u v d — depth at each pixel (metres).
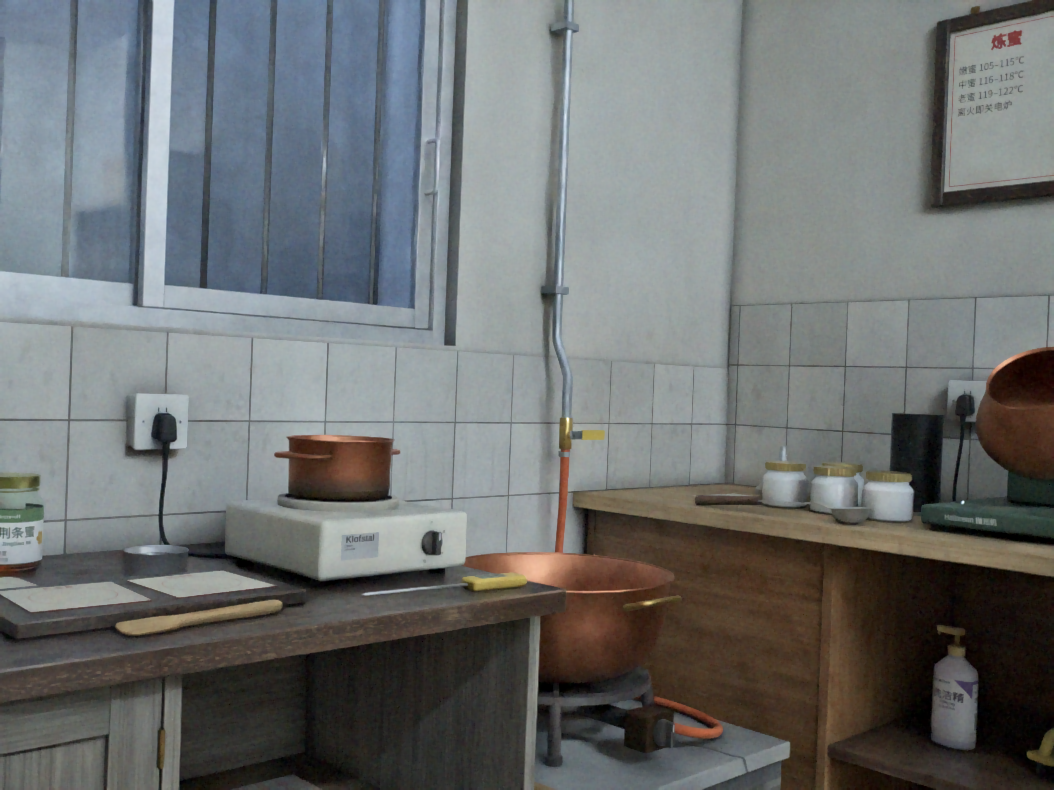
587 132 2.399
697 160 2.668
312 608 1.317
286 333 1.938
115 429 1.689
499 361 2.233
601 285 2.446
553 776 1.738
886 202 2.477
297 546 1.461
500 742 1.540
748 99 2.755
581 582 2.153
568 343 2.379
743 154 2.762
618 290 2.485
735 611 2.117
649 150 2.544
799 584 2.015
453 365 2.149
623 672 1.866
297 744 1.891
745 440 2.731
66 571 1.497
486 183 2.203
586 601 1.775
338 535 1.437
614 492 2.418
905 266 2.440
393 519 1.499
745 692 2.096
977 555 1.743
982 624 2.256
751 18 2.754
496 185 2.221
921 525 1.999
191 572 1.426
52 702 1.062
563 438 2.258
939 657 2.258
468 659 1.594
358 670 1.791
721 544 2.144
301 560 1.454
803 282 2.628
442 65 2.162
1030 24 2.239
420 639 1.676
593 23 2.402
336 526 1.434
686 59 2.627
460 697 1.605
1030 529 1.792
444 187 2.173
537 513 2.321
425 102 2.149
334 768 1.825
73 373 1.642
